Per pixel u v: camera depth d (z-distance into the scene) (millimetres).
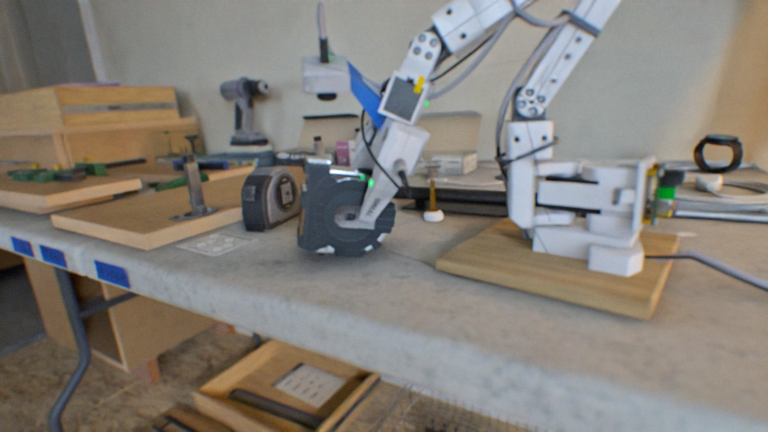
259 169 524
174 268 408
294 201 552
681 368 216
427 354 258
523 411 232
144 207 606
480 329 264
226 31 1335
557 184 336
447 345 254
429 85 324
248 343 1631
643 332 250
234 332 1703
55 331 1546
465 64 967
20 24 2263
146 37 1555
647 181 303
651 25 771
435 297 311
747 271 320
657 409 196
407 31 1019
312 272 374
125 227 500
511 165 334
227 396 1305
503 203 505
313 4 1139
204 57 1420
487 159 999
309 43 1179
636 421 200
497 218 502
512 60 912
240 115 1264
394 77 325
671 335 245
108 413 1291
